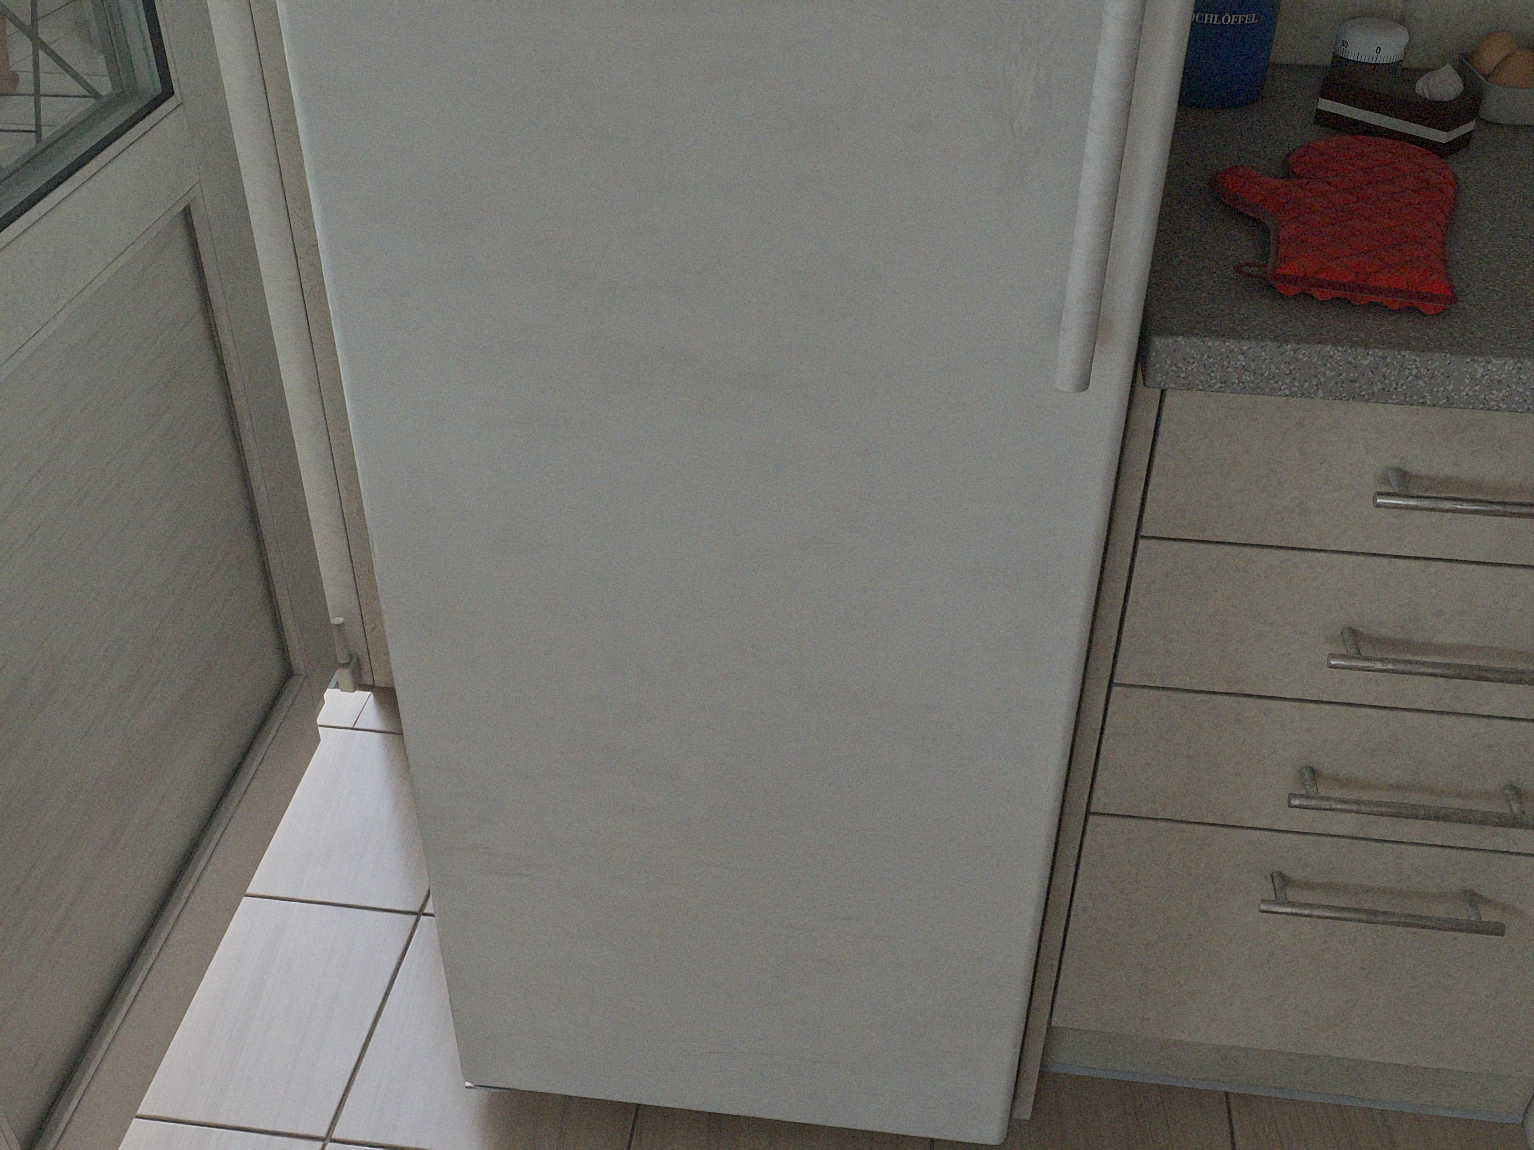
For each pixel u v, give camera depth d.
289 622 1.887
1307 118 1.361
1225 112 1.372
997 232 0.955
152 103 1.472
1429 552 1.125
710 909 1.351
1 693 1.307
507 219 0.993
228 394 1.717
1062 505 1.064
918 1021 1.402
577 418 1.074
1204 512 1.130
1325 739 1.238
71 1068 1.464
